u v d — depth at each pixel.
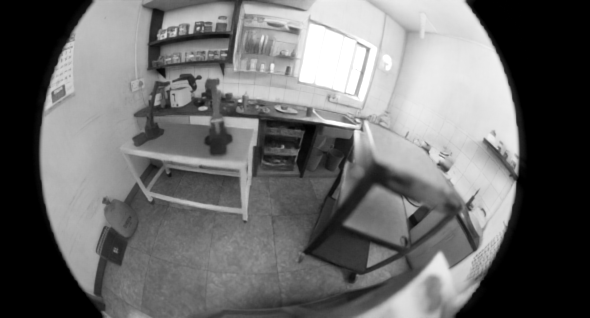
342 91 1.827
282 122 1.680
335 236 0.976
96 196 0.445
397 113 1.708
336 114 1.798
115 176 0.734
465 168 0.586
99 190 0.495
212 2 0.867
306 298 0.662
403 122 1.602
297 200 1.499
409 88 1.402
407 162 0.433
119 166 0.801
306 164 1.683
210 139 0.869
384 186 0.444
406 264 0.782
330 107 1.861
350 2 0.953
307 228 1.216
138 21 0.479
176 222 0.985
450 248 0.367
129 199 0.904
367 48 1.446
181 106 1.168
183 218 1.043
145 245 0.677
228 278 0.728
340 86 1.786
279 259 0.934
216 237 0.992
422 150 0.656
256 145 1.444
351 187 0.826
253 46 1.149
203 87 1.490
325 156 2.262
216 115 0.833
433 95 1.005
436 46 0.678
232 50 1.190
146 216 0.900
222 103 1.406
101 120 0.517
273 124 1.656
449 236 0.435
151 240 0.743
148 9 0.496
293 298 0.662
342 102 1.828
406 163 0.423
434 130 1.063
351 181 0.877
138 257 0.555
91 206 0.359
